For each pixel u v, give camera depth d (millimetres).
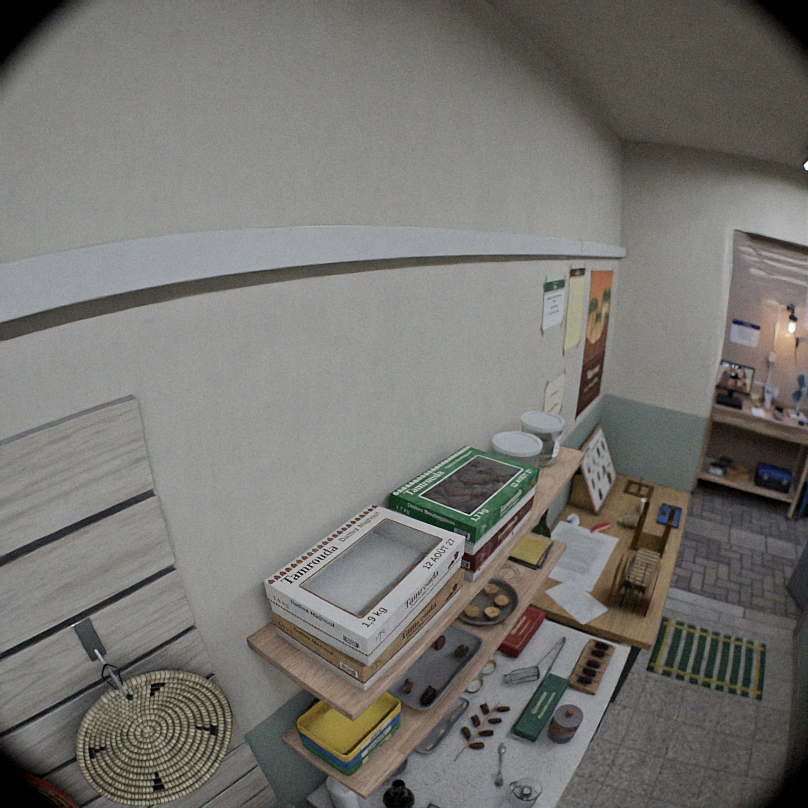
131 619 461
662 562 1801
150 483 467
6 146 255
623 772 1552
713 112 1237
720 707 1772
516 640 1406
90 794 384
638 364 2372
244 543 627
